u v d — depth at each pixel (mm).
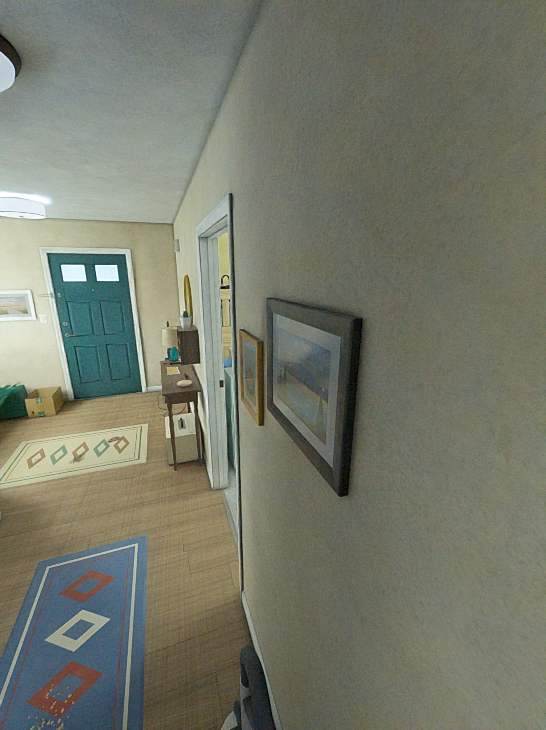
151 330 4630
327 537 696
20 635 1610
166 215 3701
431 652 427
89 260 4140
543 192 258
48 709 1338
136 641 1584
